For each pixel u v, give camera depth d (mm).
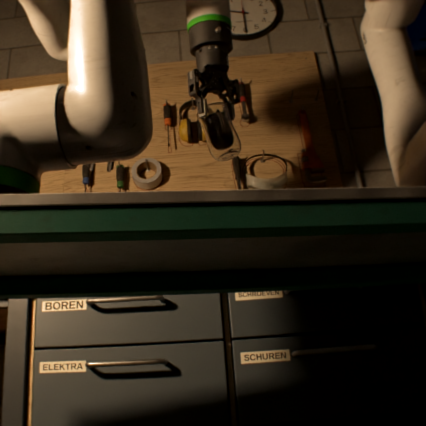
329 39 2132
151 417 1006
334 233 580
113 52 698
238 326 1063
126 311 1098
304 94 2009
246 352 1039
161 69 2122
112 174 1944
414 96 1009
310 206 565
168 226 547
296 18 2194
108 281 830
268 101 2011
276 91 2026
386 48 1073
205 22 1084
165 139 1984
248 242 705
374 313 1045
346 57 2087
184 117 2016
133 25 725
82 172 1909
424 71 2026
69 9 1069
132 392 1029
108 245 690
